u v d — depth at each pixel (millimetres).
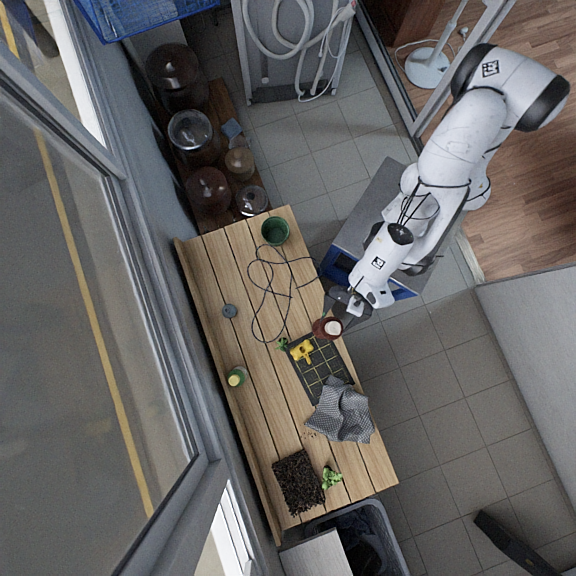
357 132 2155
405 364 1955
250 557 900
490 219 2073
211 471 857
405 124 2158
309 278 1217
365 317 904
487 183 907
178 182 1939
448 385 1937
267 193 2101
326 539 1098
